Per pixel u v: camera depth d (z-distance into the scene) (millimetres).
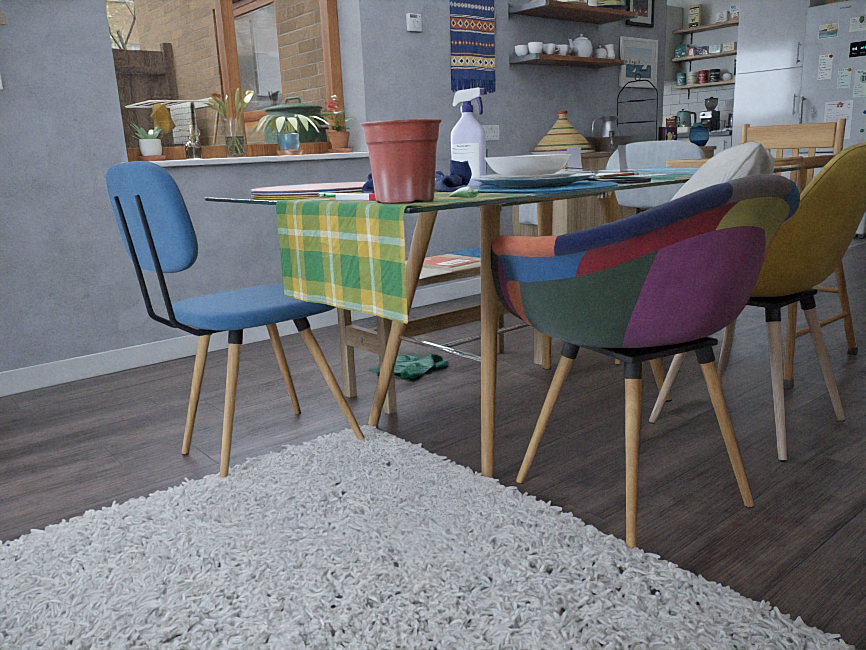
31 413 2543
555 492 1793
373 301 1456
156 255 1776
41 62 2660
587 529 1573
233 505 1741
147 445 2208
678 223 1307
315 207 1555
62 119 2735
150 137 2967
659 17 5005
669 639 1212
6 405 2642
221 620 1315
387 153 1389
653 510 1685
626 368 1531
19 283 2732
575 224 4122
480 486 1794
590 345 1514
